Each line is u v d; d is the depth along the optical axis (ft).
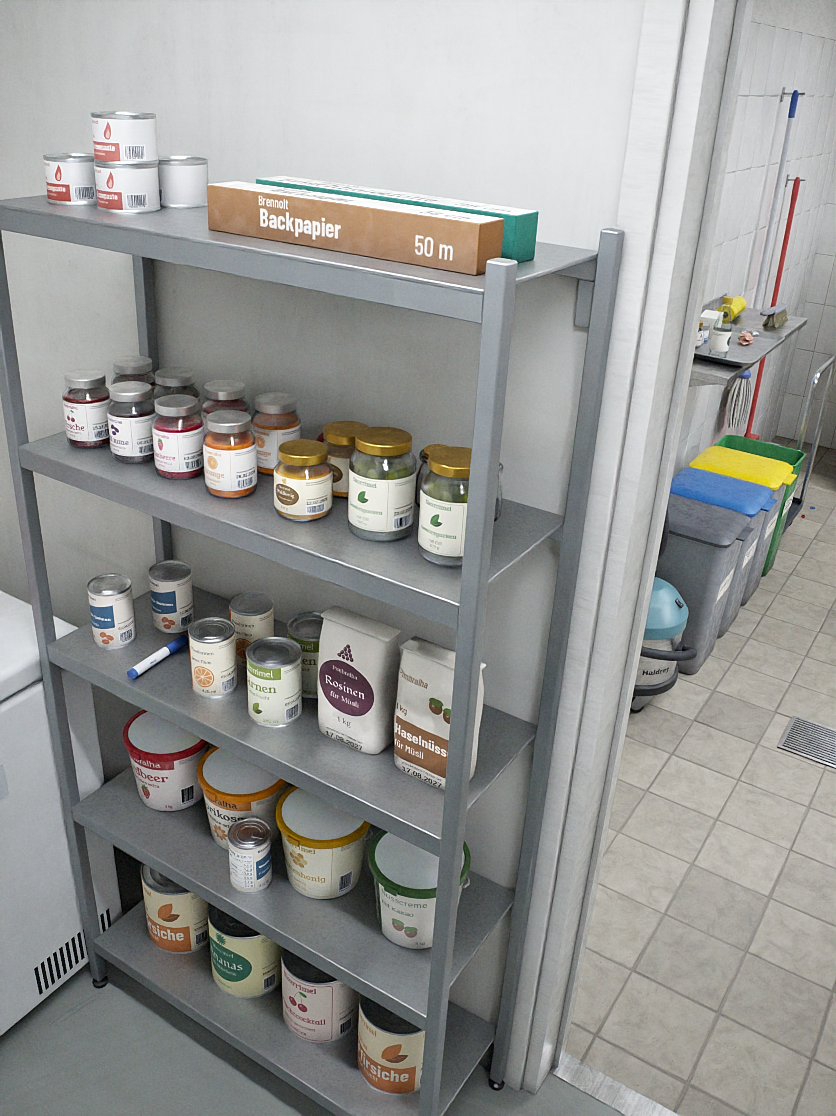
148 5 4.884
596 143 3.942
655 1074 6.589
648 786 9.262
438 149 4.326
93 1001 6.877
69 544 6.972
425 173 4.404
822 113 14.340
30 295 6.207
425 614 3.963
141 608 6.038
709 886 8.155
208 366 5.581
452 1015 6.373
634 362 4.175
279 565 5.865
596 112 3.896
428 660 4.503
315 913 5.534
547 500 4.690
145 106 5.135
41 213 4.323
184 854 5.882
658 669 9.989
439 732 4.548
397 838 5.416
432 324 4.677
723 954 7.524
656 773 9.431
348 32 4.349
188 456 4.719
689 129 3.724
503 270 3.216
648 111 3.743
